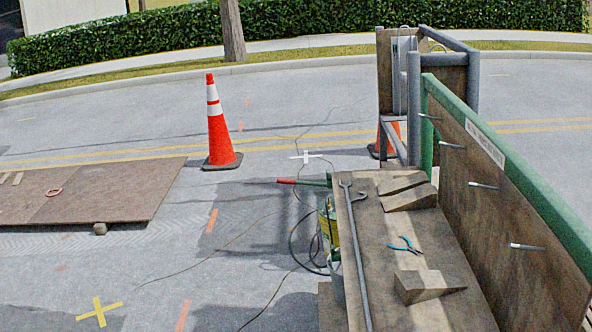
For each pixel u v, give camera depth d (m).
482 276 1.330
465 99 2.327
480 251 1.350
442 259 1.317
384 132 3.520
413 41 3.151
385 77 3.314
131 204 3.542
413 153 2.408
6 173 4.359
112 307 2.533
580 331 0.696
